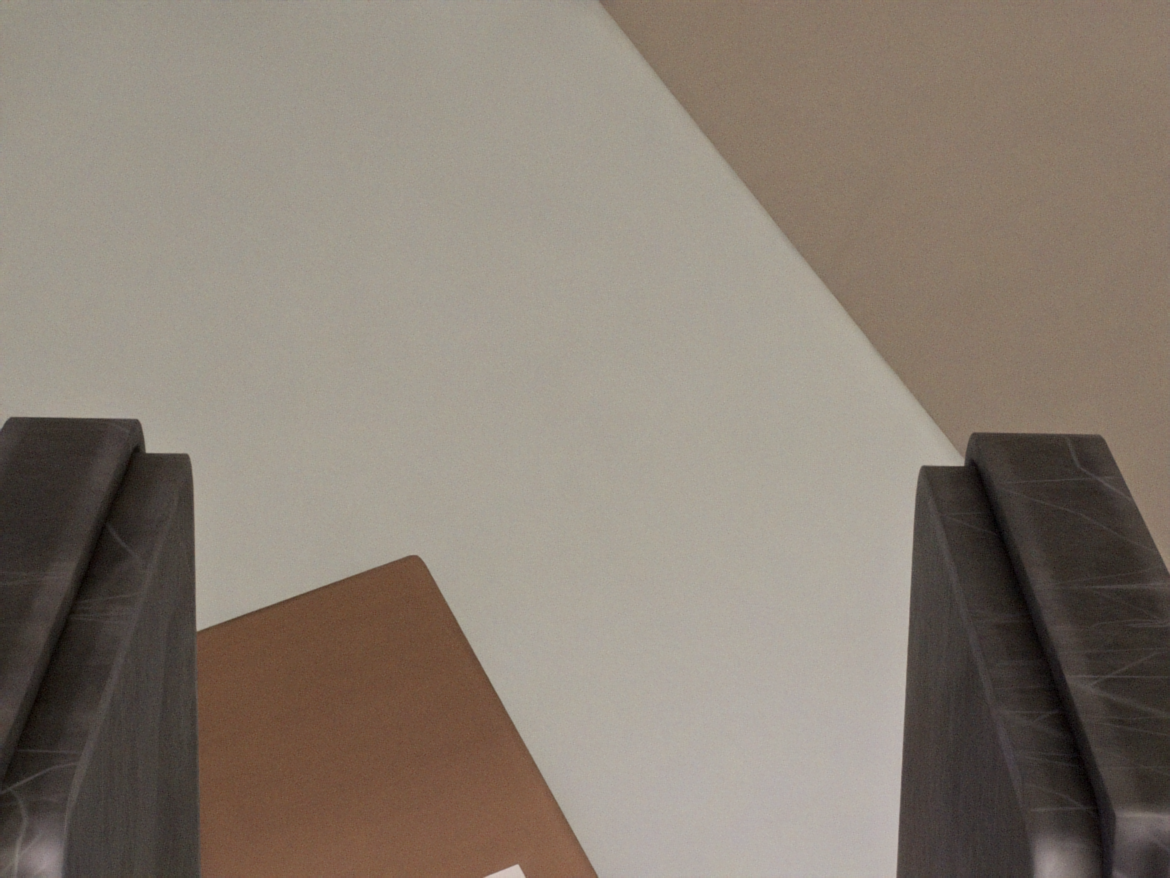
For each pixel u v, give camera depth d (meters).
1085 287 0.665
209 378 0.341
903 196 0.611
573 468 0.336
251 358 0.343
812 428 0.340
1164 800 0.100
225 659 0.316
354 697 0.314
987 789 0.113
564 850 0.304
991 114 0.607
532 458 0.336
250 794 0.307
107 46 0.370
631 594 0.326
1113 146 0.635
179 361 0.343
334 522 0.331
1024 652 0.115
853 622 0.325
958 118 0.603
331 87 0.368
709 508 0.333
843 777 0.314
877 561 0.330
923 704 0.133
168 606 0.128
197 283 0.349
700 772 0.314
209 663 0.316
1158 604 0.116
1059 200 0.638
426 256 0.353
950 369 0.661
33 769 0.104
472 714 0.313
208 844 0.304
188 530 0.135
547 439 0.338
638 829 0.310
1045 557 0.120
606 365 0.344
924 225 0.621
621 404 0.341
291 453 0.336
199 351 0.344
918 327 0.644
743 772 0.314
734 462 0.337
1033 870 0.102
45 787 0.103
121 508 0.127
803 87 0.573
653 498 0.334
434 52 0.372
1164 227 0.665
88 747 0.107
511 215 0.357
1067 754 0.107
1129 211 0.654
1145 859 0.099
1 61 0.368
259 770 0.309
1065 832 0.102
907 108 0.593
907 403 0.343
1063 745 0.107
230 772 0.308
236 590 0.325
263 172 0.359
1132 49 0.616
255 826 0.305
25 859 0.101
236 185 0.358
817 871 0.308
